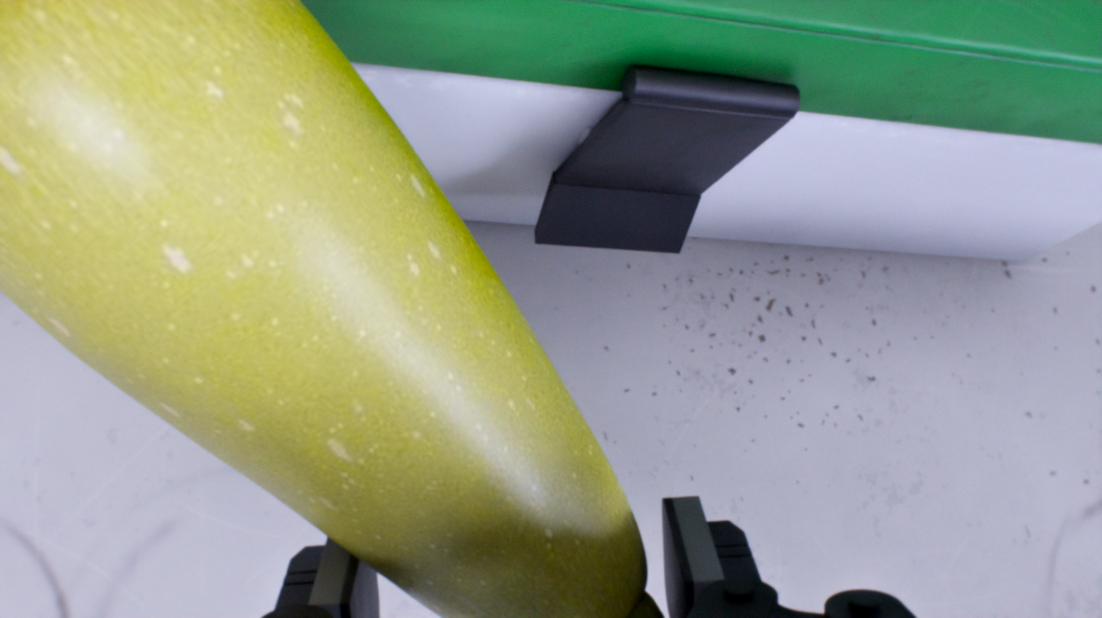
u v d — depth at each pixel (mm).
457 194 386
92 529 351
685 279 430
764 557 412
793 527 418
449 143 354
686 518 258
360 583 250
